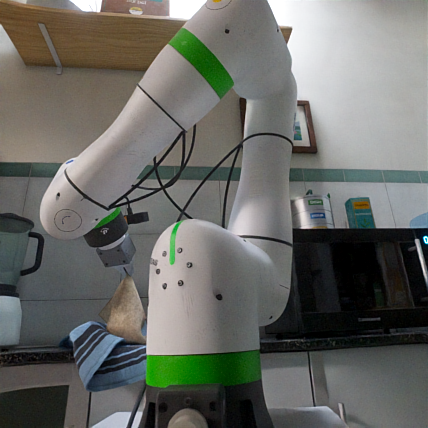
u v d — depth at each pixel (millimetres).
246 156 623
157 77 505
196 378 321
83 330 714
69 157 1406
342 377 766
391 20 2008
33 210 1298
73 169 545
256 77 564
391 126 1688
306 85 1722
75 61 1547
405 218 1489
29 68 1554
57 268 1227
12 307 914
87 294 1206
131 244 808
